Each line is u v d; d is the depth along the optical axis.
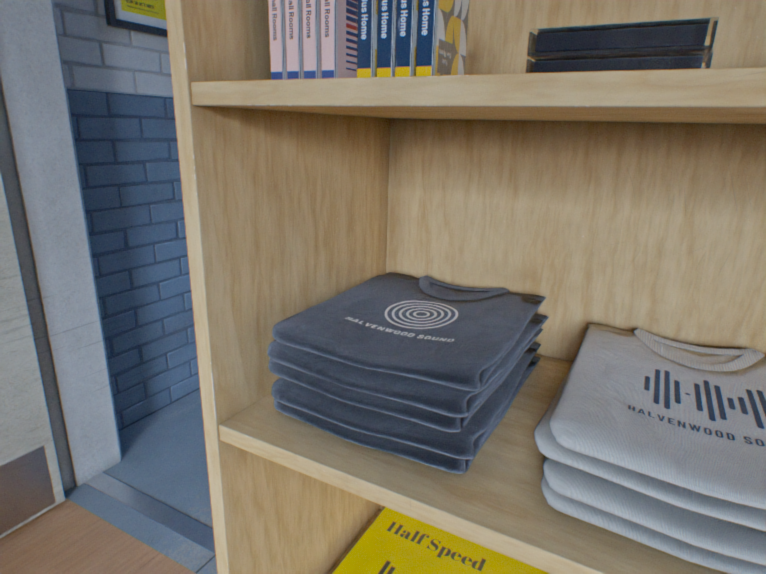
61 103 1.395
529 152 0.639
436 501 0.417
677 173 0.570
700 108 0.272
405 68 0.403
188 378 2.192
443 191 0.707
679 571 0.356
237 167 0.480
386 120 0.709
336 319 0.535
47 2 1.324
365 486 0.439
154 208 1.902
